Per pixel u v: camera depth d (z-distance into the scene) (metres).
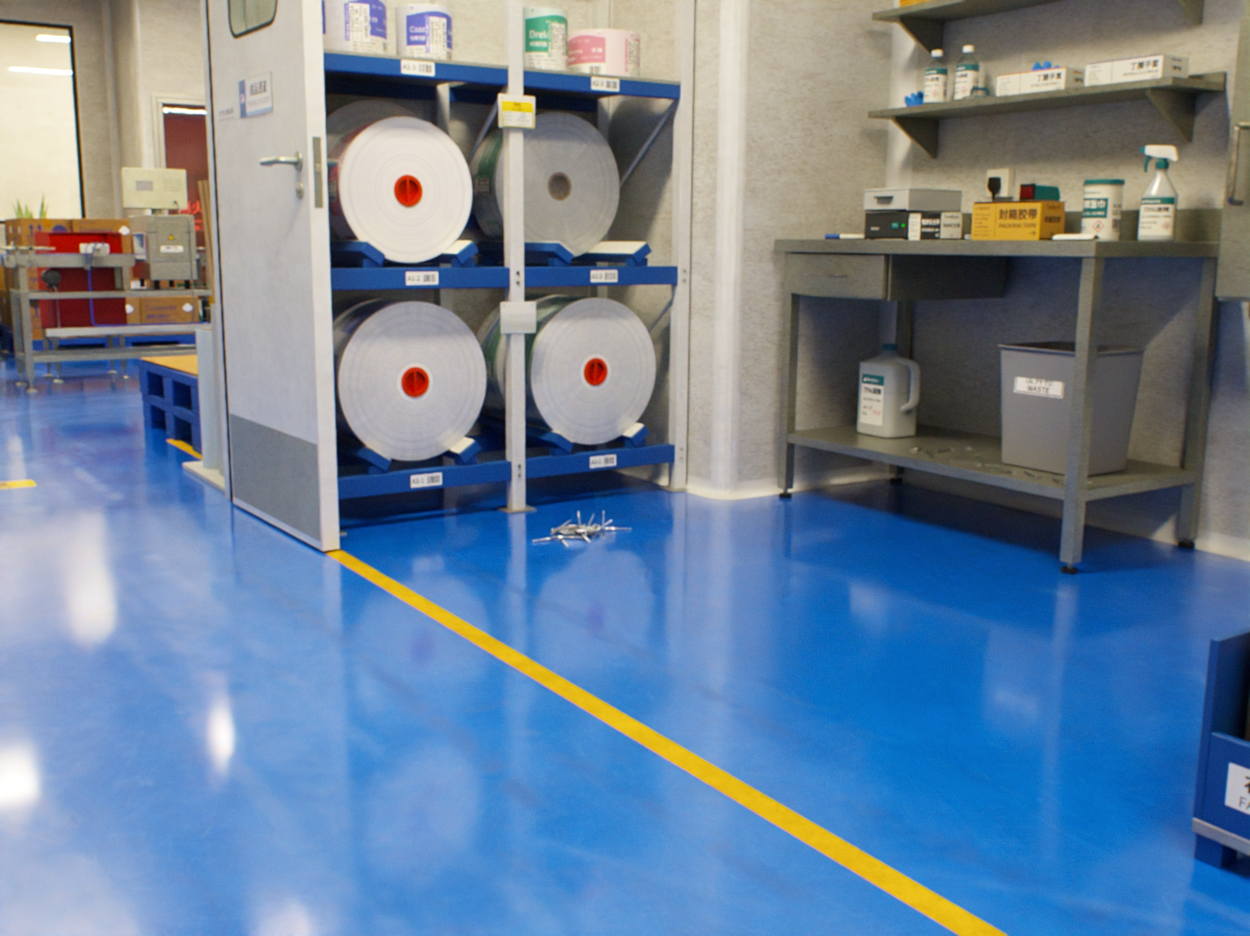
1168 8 3.414
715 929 1.531
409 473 3.672
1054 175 3.775
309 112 3.140
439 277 3.626
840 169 4.156
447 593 2.979
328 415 3.294
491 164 4.013
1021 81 3.627
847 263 3.730
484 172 4.048
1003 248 3.226
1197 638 2.676
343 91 3.896
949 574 3.180
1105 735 2.144
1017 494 4.005
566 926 1.536
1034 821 1.823
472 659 2.512
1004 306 3.978
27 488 4.189
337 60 3.362
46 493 4.109
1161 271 3.507
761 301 4.059
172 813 1.829
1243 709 1.711
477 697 2.303
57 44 12.737
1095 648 2.605
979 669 2.472
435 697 2.302
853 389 4.348
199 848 1.725
